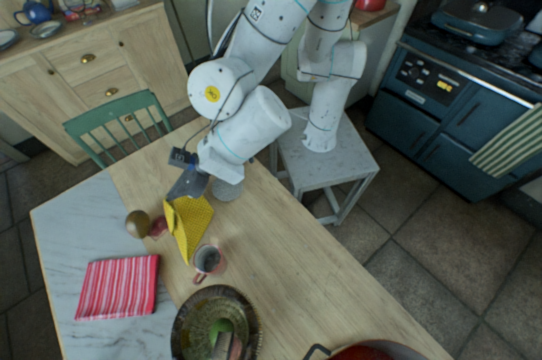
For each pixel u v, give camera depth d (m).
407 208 1.556
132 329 0.587
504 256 1.358
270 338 0.569
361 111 2.074
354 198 1.137
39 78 1.324
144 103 0.982
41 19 1.302
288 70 2.002
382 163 1.761
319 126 0.872
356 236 1.468
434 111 1.367
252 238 0.710
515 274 1.301
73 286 0.648
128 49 1.527
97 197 0.807
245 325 0.576
